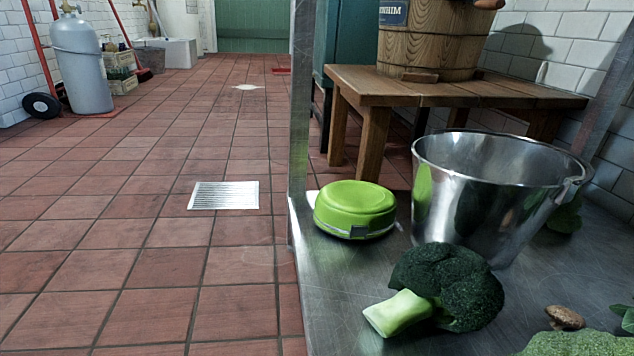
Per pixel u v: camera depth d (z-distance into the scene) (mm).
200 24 4322
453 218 553
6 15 1750
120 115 2027
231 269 854
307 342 473
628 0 794
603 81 784
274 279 829
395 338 473
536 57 1076
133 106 2215
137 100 2369
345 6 1253
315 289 554
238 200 1161
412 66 996
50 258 862
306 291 549
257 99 2505
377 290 557
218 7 4914
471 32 939
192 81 3052
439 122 1692
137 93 2555
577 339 367
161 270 839
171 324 695
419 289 442
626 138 811
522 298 550
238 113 2153
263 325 702
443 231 580
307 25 632
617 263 639
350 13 1267
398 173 1417
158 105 2265
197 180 1290
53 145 1554
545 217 541
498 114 1263
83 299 744
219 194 1190
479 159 705
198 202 1136
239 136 1761
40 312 707
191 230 997
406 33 963
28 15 1659
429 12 909
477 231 546
